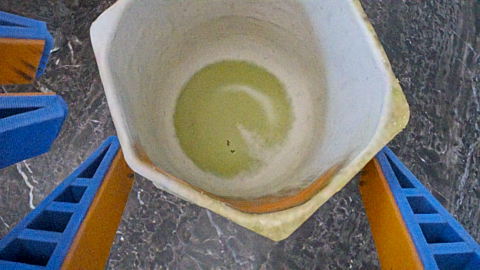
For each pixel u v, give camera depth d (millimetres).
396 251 71
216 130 132
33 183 253
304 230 255
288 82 130
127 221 251
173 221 252
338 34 87
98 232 73
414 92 285
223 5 100
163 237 249
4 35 59
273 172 125
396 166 86
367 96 83
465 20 306
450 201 265
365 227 257
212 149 130
